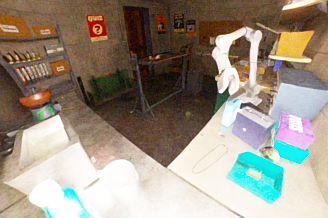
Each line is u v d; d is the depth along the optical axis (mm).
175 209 355
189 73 2977
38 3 1823
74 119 843
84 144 625
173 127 2041
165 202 376
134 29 3729
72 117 868
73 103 1079
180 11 3862
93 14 2499
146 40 4134
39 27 1736
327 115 428
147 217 340
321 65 606
